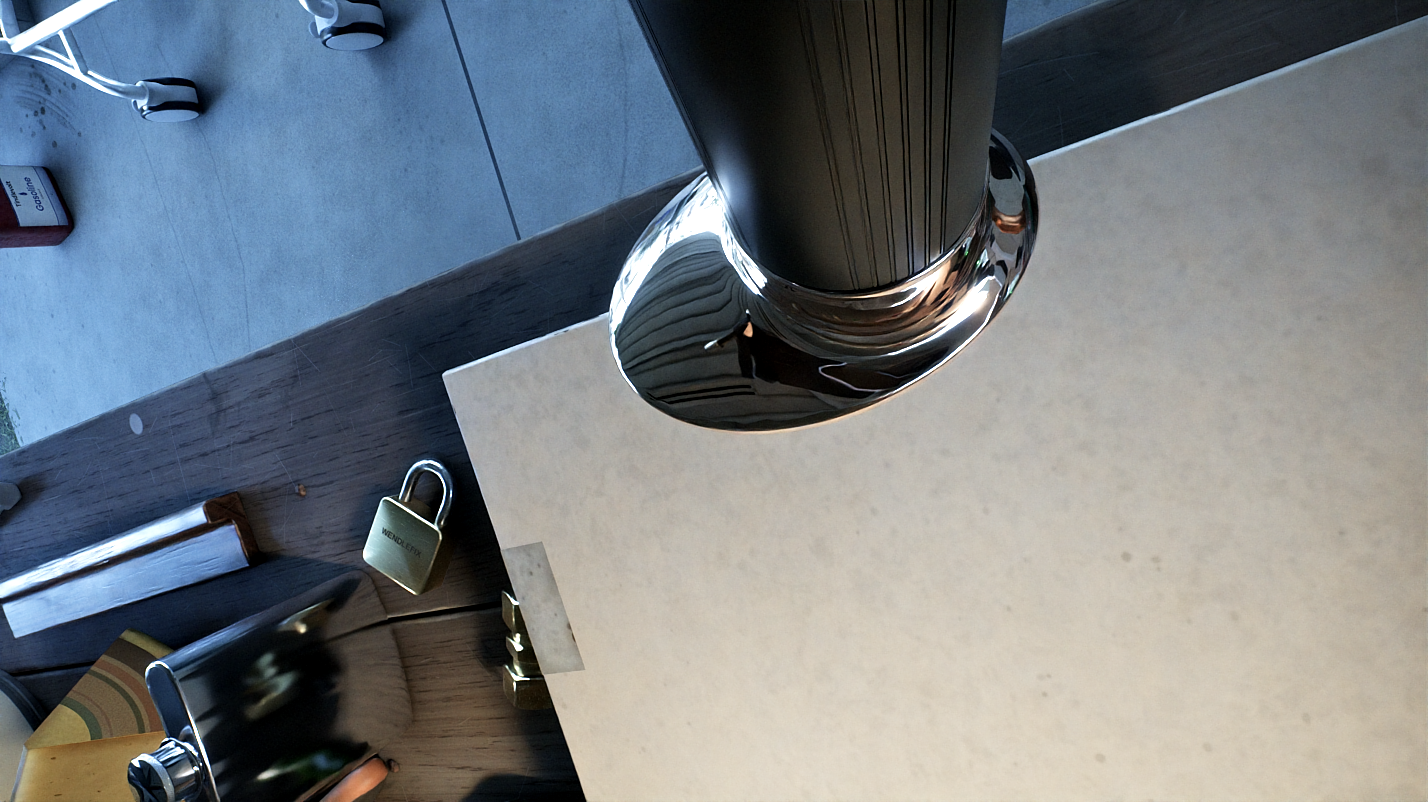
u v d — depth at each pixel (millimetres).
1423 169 187
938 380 242
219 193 1786
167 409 514
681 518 289
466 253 1525
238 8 1662
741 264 132
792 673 281
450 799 467
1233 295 207
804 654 278
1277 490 210
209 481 509
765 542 277
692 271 137
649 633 304
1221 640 222
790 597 276
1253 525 214
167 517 498
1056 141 275
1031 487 236
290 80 1637
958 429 242
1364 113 190
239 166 1744
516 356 308
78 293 2080
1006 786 256
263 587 504
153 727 497
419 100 1508
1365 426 200
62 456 576
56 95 1972
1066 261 222
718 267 135
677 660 301
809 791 287
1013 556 242
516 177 1447
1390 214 191
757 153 84
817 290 115
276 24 1626
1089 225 218
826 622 272
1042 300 226
